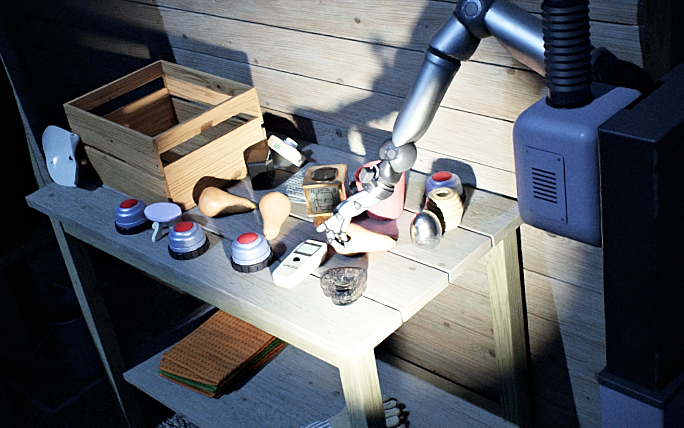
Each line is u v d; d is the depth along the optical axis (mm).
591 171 1373
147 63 2833
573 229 1441
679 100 1307
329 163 2301
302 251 1931
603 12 1675
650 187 1264
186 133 2168
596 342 2045
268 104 2497
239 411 2464
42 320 3363
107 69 3022
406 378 2459
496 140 1988
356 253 1916
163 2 2631
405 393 2411
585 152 1360
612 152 1282
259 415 2438
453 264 1847
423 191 2108
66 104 2390
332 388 2477
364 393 1779
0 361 3217
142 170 2233
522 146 1441
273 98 2470
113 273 3591
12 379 3124
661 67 1640
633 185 1282
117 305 3198
